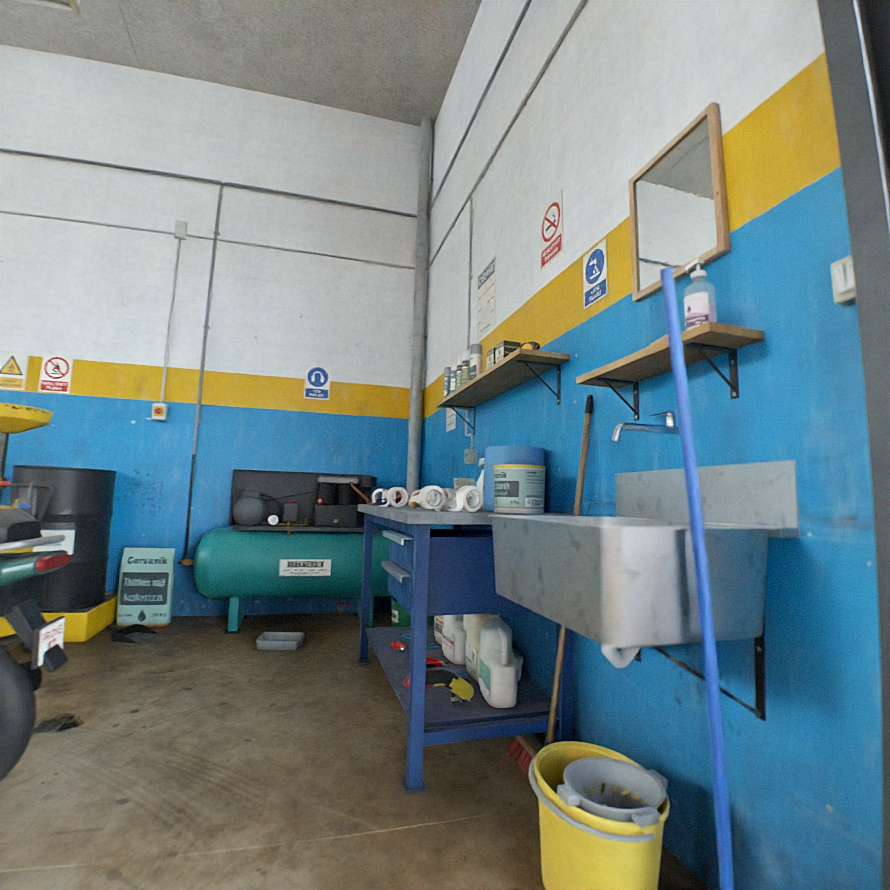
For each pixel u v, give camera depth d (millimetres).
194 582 3663
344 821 1364
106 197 3776
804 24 1021
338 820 1367
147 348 3747
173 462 3713
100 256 3721
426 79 4054
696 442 1285
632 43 1636
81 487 3051
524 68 2549
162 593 3323
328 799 1465
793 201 1044
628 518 1451
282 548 3387
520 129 2558
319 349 4114
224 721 1953
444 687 1928
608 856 988
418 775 1541
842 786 865
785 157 1065
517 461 1946
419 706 1566
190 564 3390
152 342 3762
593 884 999
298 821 1354
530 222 2375
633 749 1432
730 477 1166
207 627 3336
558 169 2122
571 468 1884
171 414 3746
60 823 1270
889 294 737
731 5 1221
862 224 779
